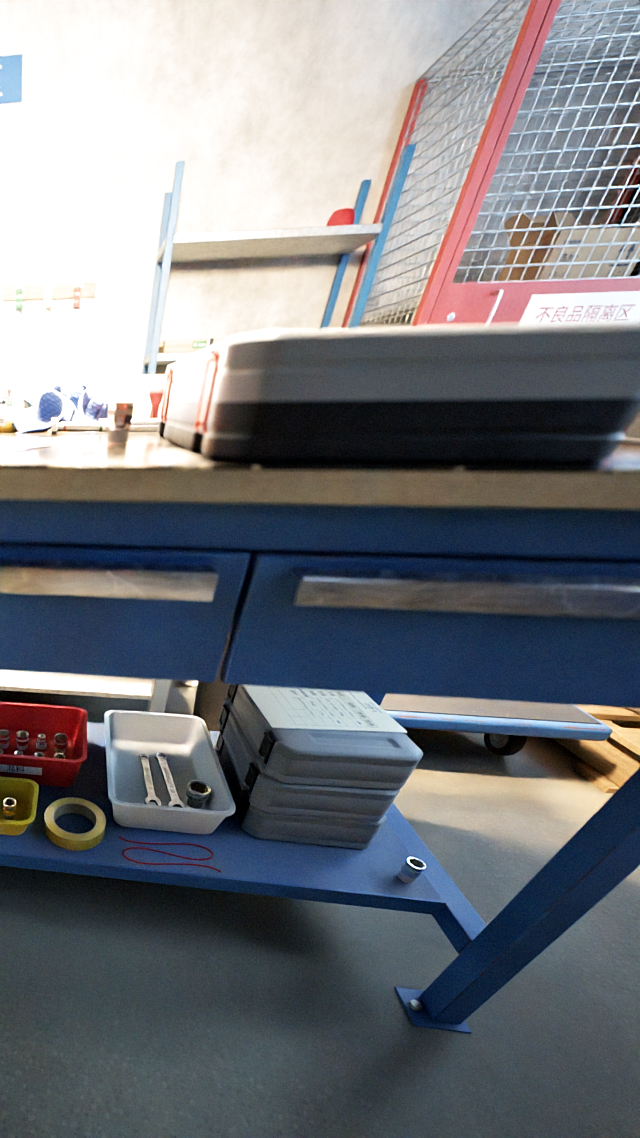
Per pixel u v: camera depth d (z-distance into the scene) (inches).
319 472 13.65
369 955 32.91
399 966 32.24
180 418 19.36
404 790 46.70
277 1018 29.62
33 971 32.19
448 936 28.61
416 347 12.18
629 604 14.47
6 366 113.14
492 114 65.13
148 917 35.45
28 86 89.09
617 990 30.84
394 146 86.76
